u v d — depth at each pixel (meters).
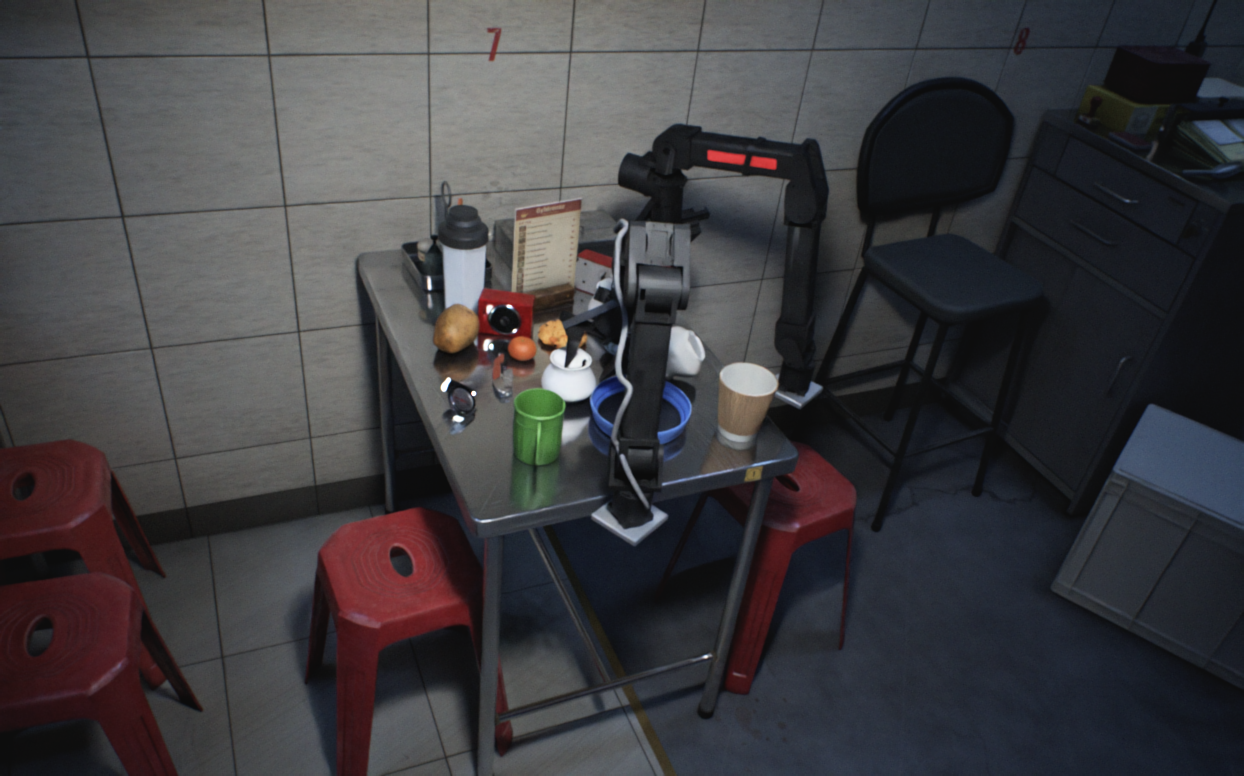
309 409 2.305
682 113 2.229
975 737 2.176
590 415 1.716
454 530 1.875
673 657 2.262
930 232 2.709
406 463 2.519
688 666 1.989
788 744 2.105
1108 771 2.143
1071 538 2.772
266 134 1.893
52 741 1.916
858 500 2.802
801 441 3.001
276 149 1.917
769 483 1.728
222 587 2.279
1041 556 2.695
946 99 2.440
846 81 2.355
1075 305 2.680
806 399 1.813
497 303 1.848
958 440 2.673
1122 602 2.478
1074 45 2.573
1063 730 2.220
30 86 1.689
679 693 2.181
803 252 1.665
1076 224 2.590
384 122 1.970
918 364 3.107
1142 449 2.416
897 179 2.484
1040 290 2.468
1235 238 2.312
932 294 2.375
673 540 2.580
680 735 2.092
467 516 1.496
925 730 2.176
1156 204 2.403
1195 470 2.369
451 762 1.979
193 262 1.985
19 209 1.798
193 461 2.263
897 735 2.157
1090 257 2.608
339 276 2.132
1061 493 2.937
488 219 2.194
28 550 1.771
